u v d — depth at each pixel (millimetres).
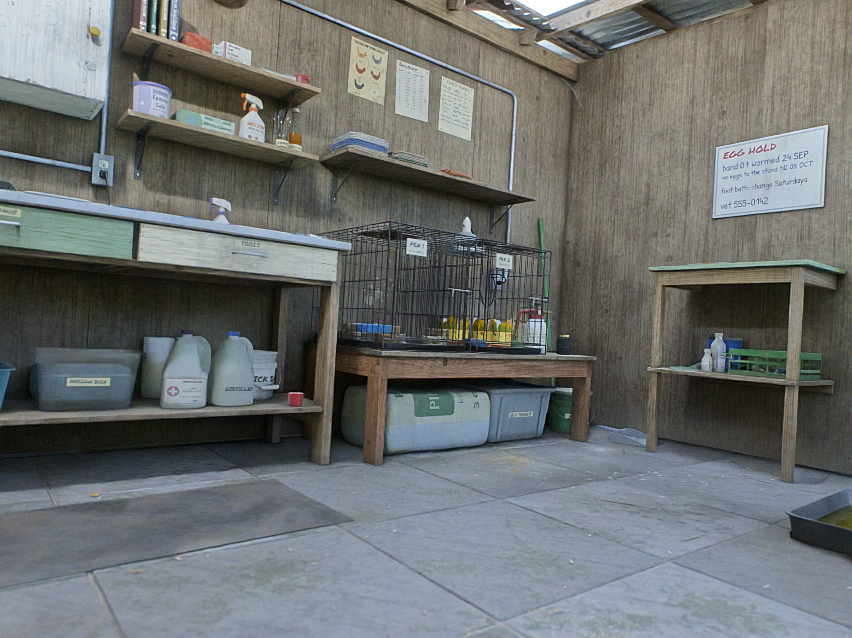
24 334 2169
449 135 3360
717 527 1817
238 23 2612
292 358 2817
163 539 1445
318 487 2001
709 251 3210
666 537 1696
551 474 2383
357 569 1353
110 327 2341
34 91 2000
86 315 2289
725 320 3125
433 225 3310
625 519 1843
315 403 2365
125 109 2350
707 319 3200
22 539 1395
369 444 2388
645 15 3429
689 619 1202
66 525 1501
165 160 2446
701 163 3270
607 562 1482
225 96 2587
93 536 1439
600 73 3825
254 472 2146
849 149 2725
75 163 2251
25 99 2083
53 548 1353
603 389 3689
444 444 2722
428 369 2503
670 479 2412
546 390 3153
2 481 1860
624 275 3613
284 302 2682
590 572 1413
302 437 2839
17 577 1201
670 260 3384
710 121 3242
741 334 3058
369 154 2726
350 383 3015
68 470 2035
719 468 2690
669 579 1399
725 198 3146
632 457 2827
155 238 1897
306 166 2831
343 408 2811
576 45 3752
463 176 3070
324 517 1681
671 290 3370
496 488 2121
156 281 2439
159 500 1743
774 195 2956
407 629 1097
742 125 3107
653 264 3466
